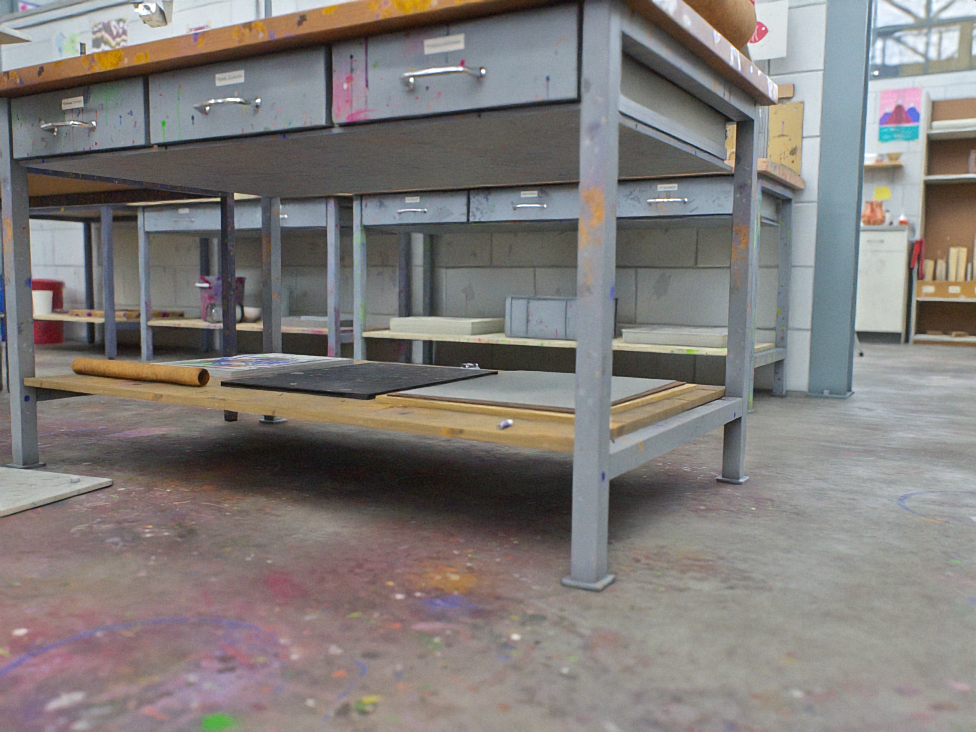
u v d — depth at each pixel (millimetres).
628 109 1346
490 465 2044
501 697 900
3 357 4637
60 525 1505
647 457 1373
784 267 3357
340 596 1183
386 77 1341
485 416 1447
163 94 1605
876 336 6633
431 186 2193
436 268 4294
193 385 1804
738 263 1851
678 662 989
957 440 2458
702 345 3132
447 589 1215
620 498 1744
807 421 2771
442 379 1894
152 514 1583
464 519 1575
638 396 1603
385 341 3953
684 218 3028
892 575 1297
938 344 6543
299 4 4613
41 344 5570
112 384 1822
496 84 1242
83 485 1738
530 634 1063
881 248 6503
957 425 2728
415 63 1311
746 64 1618
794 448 2306
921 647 1038
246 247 4959
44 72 1718
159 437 2353
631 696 906
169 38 1525
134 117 1652
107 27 5431
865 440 2440
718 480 1901
